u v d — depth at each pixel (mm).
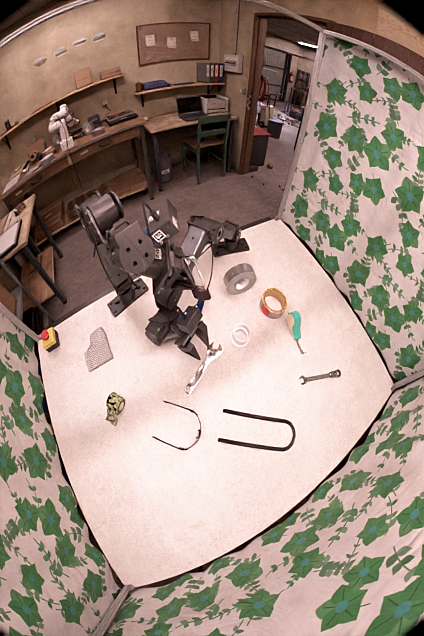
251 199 2291
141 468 639
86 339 820
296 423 706
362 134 459
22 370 627
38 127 1221
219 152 2658
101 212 328
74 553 382
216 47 1331
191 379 762
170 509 585
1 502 242
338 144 586
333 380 767
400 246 542
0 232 1114
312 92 495
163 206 350
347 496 433
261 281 945
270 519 567
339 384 760
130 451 661
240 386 762
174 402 736
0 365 485
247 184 2429
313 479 618
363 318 863
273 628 147
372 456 510
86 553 427
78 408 708
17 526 246
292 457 657
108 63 1086
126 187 2136
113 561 474
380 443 538
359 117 424
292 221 1079
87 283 1787
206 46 1287
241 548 684
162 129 1674
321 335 845
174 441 682
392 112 288
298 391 753
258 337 838
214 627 199
